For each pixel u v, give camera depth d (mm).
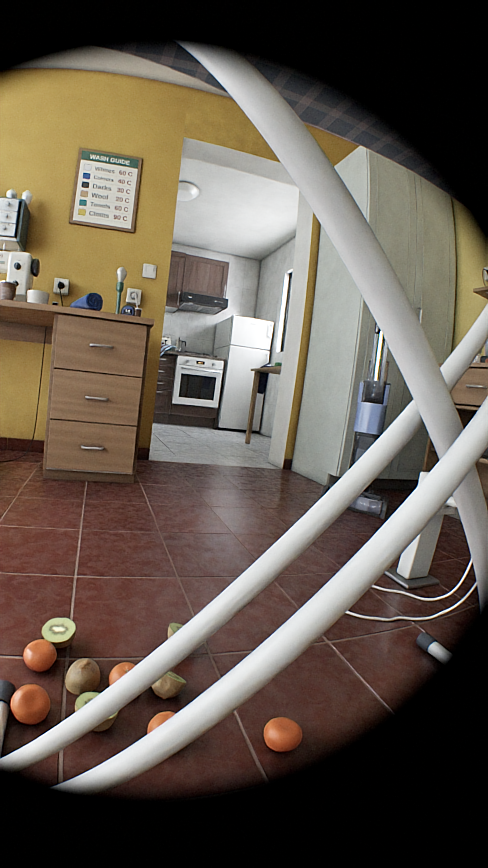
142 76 1772
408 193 1664
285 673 526
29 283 1574
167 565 868
